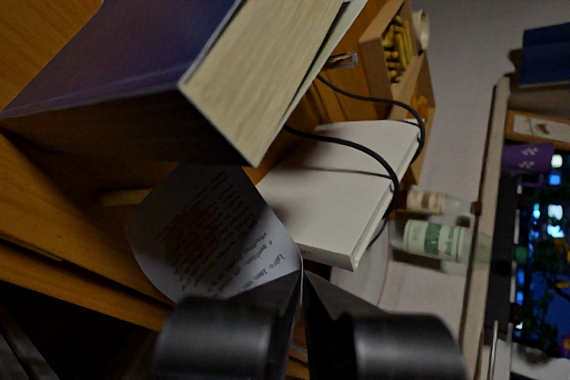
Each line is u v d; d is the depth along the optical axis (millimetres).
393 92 606
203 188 177
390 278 723
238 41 72
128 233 202
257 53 78
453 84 1026
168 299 258
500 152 761
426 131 846
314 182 306
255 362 51
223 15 71
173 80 63
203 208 170
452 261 621
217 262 155
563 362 602
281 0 84
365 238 240
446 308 635
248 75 75
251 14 75
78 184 198
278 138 364
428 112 825
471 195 761
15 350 274
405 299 680
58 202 190
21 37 170
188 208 177
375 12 579
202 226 166
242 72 74
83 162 200
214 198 169
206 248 161
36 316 770
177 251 171
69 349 835
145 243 189
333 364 68
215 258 156
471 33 1150
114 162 215
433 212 690
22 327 749
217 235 159
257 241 145
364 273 591
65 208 193
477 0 1265
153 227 188
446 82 1047
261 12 78
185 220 174
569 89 822
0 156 167
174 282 174
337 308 81
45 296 782
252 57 76
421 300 665
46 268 208
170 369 51
